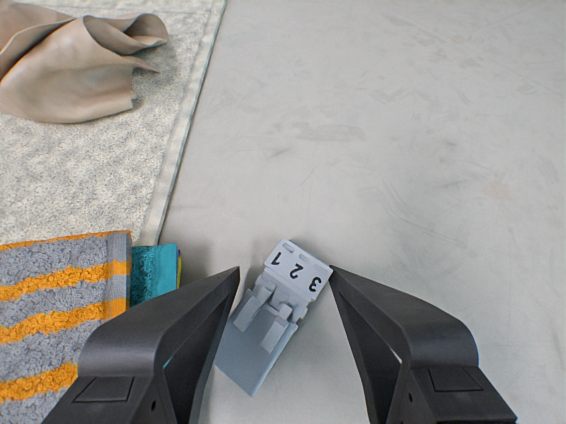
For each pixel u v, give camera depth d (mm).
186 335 79
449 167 182
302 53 228
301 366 132
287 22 246
